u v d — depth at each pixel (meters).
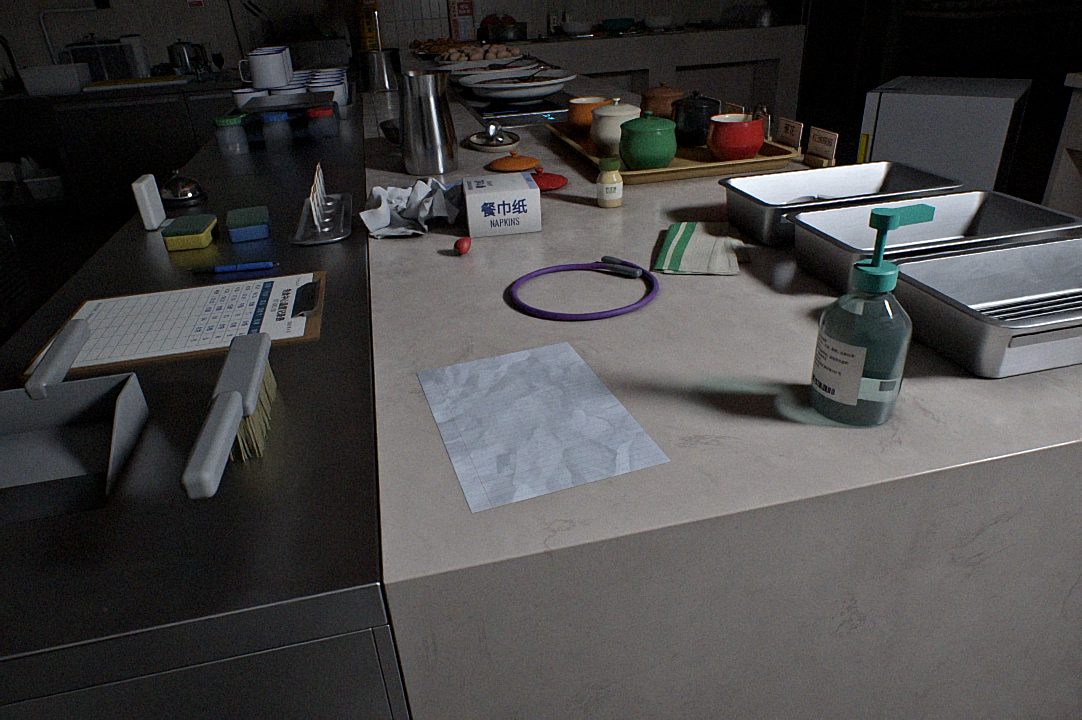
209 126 4.518
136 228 1.264
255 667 0.482
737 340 0.760
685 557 0.529
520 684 0.551
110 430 0.656
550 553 0.496
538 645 0.535
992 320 0.628
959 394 0.643
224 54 4.983
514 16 5.298
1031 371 0.666
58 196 4.628
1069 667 0.733
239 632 0.465
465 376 0.719
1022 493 0.586
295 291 0.941
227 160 1.765
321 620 0.476
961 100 2.324
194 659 0.467
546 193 1.331
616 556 0.512
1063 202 2.539
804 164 1.429
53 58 4.747
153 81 4.360
